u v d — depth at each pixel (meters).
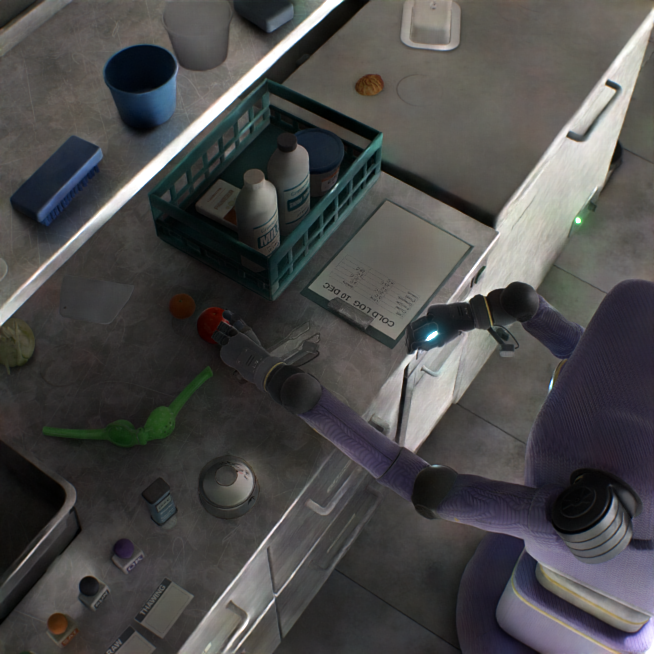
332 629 2.478
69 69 1.632
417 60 2.367
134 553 1.666
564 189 2.605
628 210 3.229
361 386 1.887
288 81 2.324
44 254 1.418
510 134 2.233
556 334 1.846
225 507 1.685
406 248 2.059
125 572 1.667
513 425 2.795
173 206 1.933
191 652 1.715
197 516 1.742
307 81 2.325
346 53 2.379
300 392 1.688
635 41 2.446
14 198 1.416
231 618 1.832
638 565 1.595
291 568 2.030
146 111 1.518
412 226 2.091
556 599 2.055
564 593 2.036
